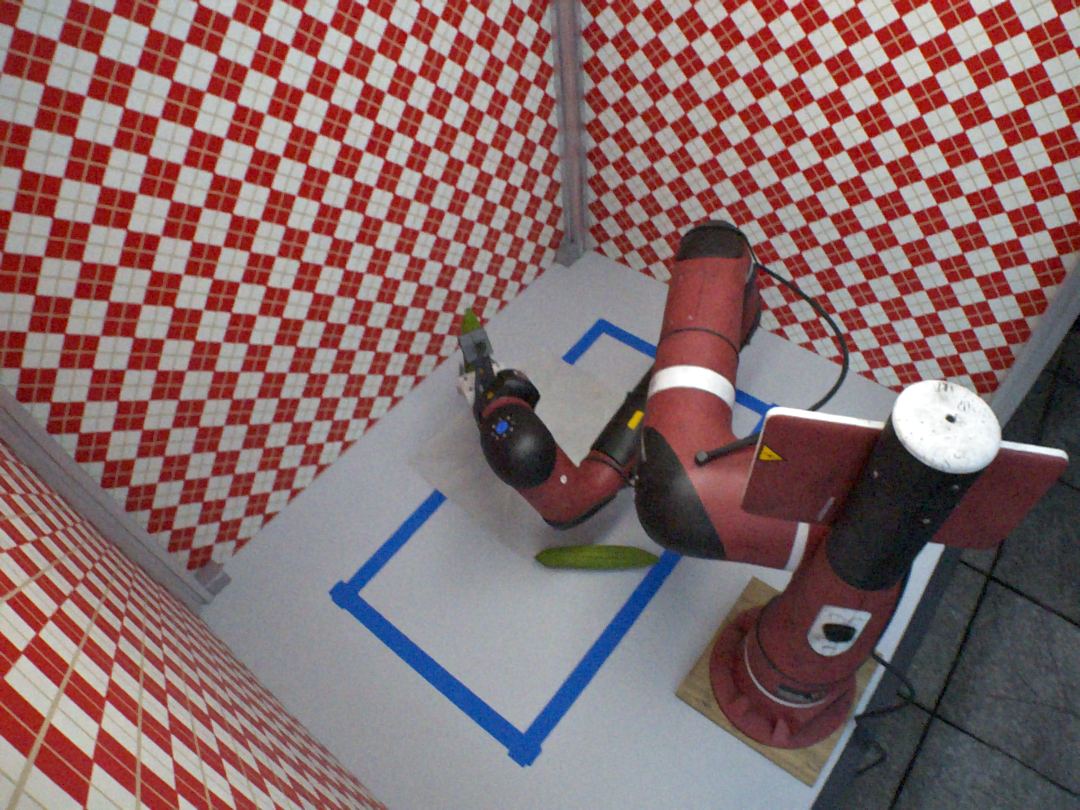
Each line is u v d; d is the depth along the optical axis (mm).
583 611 1062
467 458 1249
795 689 816
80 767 213
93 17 614
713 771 905
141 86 691
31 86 599
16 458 695
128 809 218
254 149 844
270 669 1033
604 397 1311
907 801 1564
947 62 836
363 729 971
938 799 1556
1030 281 957
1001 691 1698
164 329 861
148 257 797
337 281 1070
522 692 992
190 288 865
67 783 194
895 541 558
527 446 912
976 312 1054
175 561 1005
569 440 1259
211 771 356
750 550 735
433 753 946
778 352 1353
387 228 1102
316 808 510
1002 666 1738
